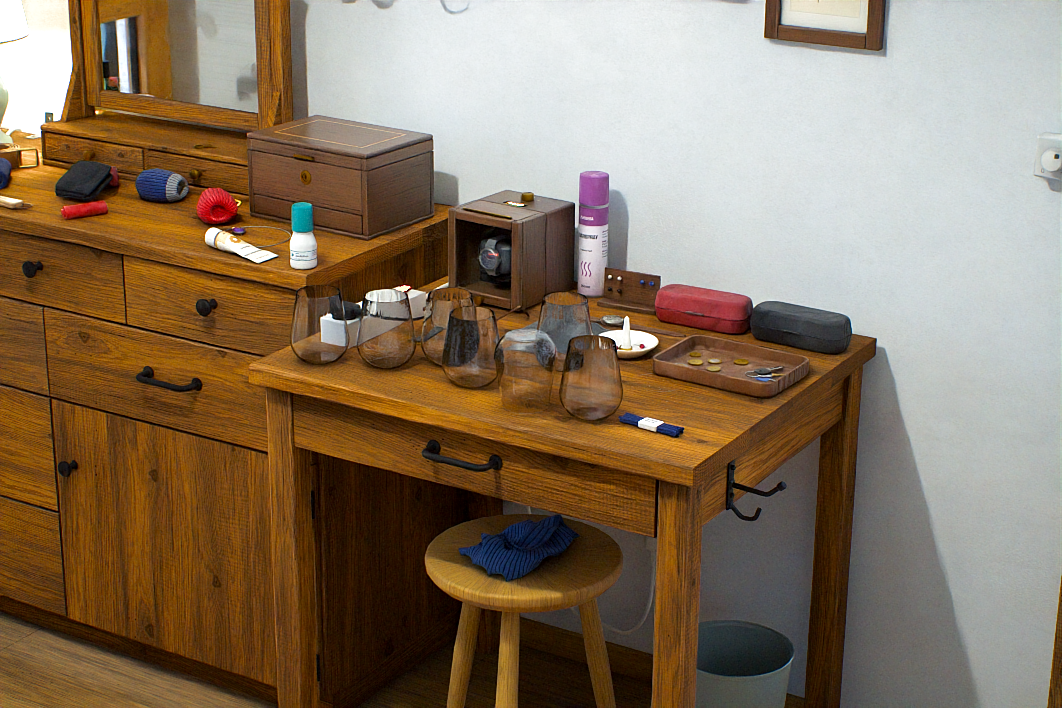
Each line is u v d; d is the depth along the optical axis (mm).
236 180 3656
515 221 3329
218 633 3597
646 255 3491
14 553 3829
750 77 3290
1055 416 3179
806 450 3434
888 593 3429
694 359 3150
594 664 3312
